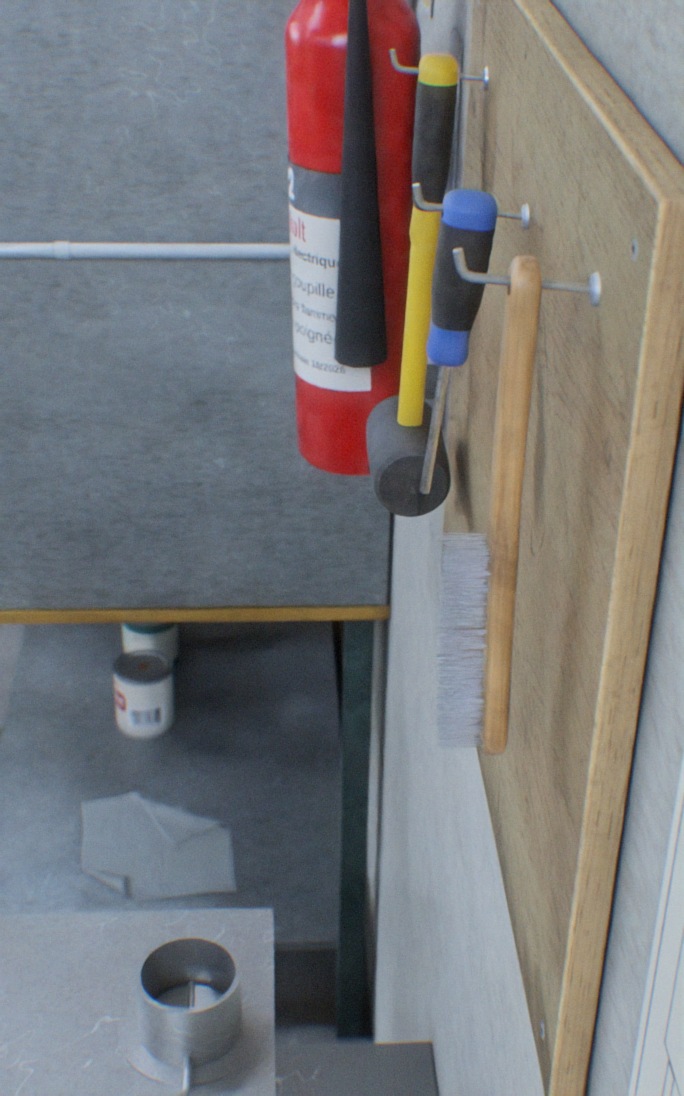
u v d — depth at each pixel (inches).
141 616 81.34
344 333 52.76
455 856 54.77
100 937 50.25
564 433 29.88
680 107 24.44
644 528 25.26
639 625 26.23
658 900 26.27
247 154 69.55
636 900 27.84
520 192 34.73
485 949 47.37
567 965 30.23
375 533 79.94
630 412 24.47
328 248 52.79
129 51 66.96
